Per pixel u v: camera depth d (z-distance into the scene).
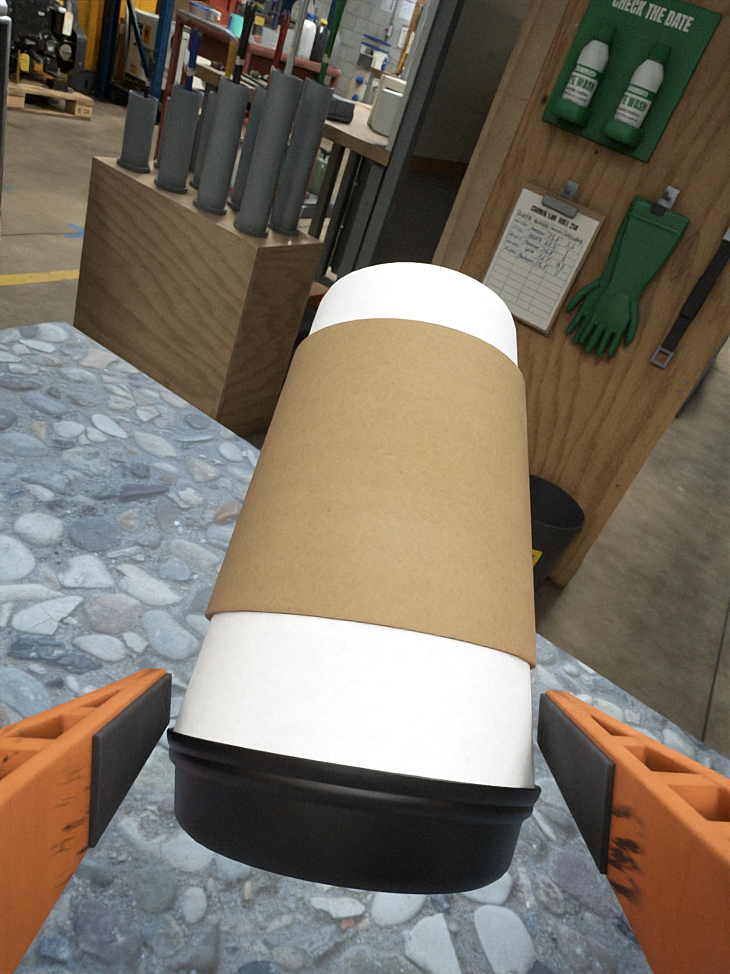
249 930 0.322
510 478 0.126
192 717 0.113
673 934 0.073
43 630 0.418
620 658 1.917
